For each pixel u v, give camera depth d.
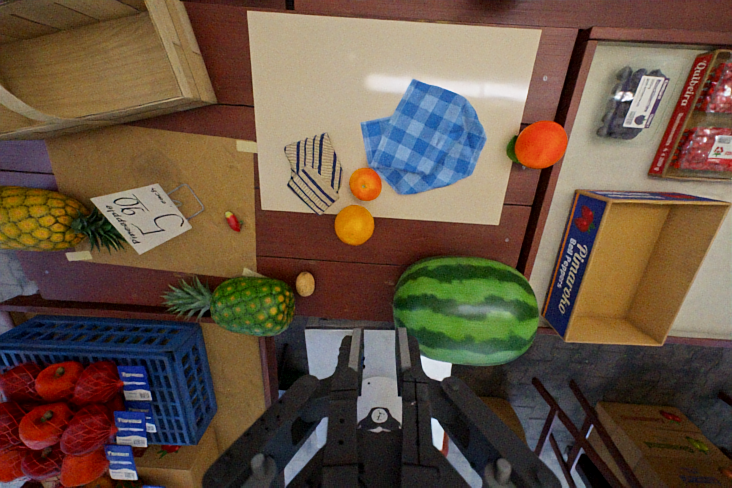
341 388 0.144
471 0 0.521
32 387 0.608
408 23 0.483
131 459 0.600
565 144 0.480
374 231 0.617
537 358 1.839
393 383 0.785
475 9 0.525
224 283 0.598
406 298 0.513
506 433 0.121
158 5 0.421
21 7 0.419
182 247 0.641
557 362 1.845
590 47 0.483
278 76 0.516
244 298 0.566
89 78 0.526
